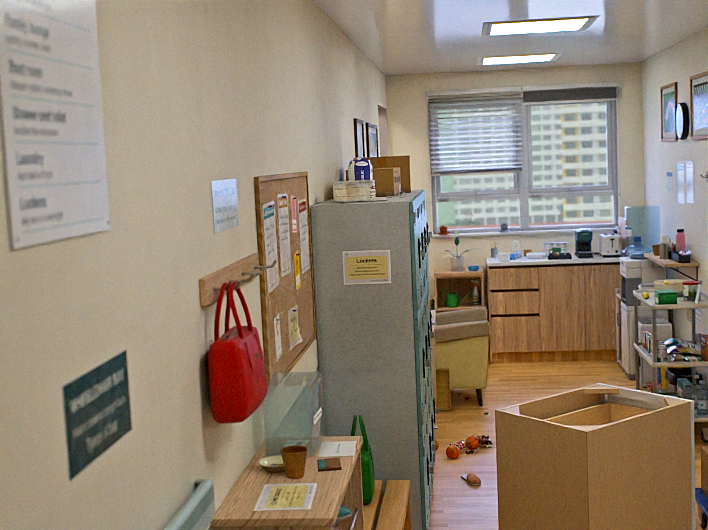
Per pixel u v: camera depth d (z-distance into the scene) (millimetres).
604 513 3584
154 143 2219
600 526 3575
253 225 3234
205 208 2639
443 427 6934
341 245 4431
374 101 8016
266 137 3502
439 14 5409
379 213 4398
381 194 5021
